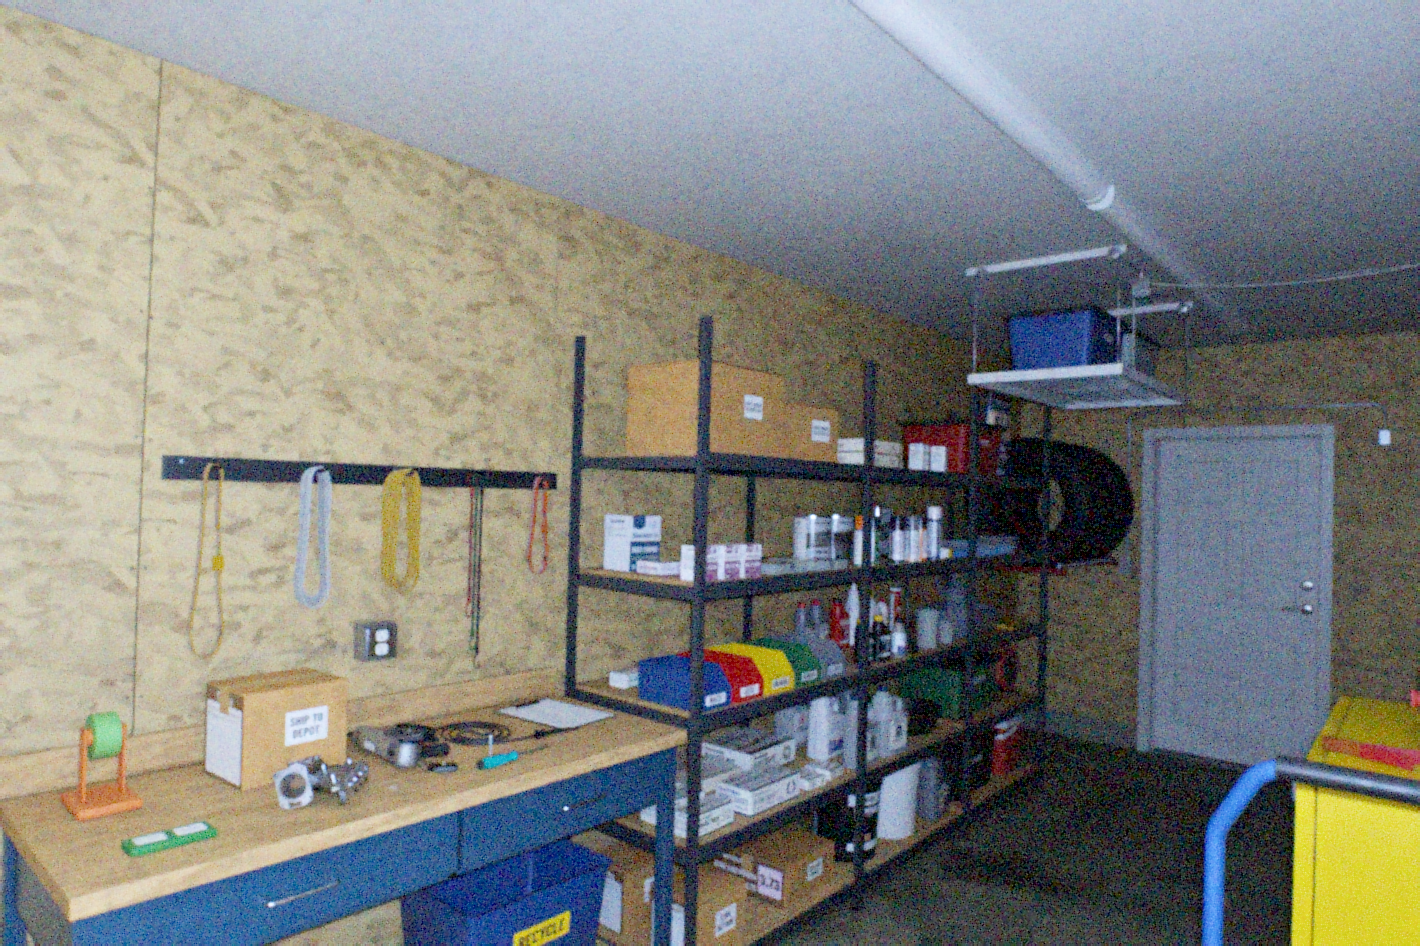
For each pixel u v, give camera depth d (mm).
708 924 2643
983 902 3377
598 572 2904
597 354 3084
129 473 1987
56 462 1880
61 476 1887
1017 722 4703
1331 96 2053
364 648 2370
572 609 2964
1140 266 3495
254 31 1898
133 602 1995
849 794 3426
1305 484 5074
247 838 1643
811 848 3209
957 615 4195
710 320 2600
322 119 2323
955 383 5304
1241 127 2242
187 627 2041
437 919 2225
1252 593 5233
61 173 1880
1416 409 4661
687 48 1934
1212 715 5352
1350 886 1467
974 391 4085
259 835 1659
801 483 4055
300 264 2283
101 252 1940
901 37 1739
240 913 1601
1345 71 1932
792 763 3432
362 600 2422
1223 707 5314
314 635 2319
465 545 2676
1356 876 1462
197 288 2093
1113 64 1944
